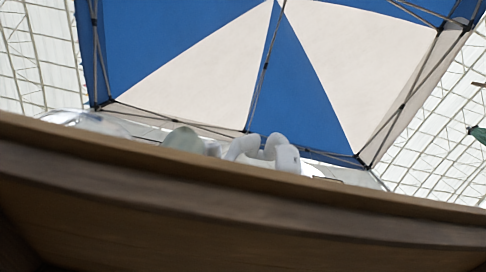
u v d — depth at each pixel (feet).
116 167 0.824
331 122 6.704
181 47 5.855
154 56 5.650
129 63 5.482
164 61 5.885
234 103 6.234
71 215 1.080
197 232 1.134
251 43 6.104
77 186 0.680
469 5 3.927
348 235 0.811
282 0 6.321
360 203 0.978
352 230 0.843
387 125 5.853
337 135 6.800
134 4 4.697
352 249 1.247
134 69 5.637
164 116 5.680
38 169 0.691
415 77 5.173
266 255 1.284
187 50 6.003
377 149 6.037
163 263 1.381
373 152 6.173
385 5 4.918
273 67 6.208
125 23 4.874
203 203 0.777
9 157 0.694
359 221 0.910
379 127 6.159
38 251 1.389
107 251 1.310
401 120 5.388
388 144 5.655
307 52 6.450
